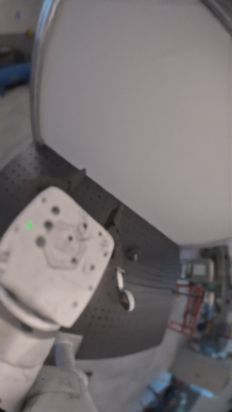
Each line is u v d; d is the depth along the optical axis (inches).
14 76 33.17
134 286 23.85
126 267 24.60
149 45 4.82
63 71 8.68
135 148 16.41
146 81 8.34
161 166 17.12
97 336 14.12
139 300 23.02
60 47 5.56
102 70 8.38
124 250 25.96
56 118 15.75
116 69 8.02
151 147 15.20
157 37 3.80
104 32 4.24
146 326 20.66
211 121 8.37
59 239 3.05
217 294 82.78
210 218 21.27
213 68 3.82
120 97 10.86
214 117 7.80
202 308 45.08
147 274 27.40
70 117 15.10
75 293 2.55
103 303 18.31
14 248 2.00
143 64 6.82
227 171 11.56
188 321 78.03
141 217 33.23
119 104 11.68
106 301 18.82
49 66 7.81
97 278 3.29
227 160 10.46
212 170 13.03
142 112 11.61
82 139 18.35
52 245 2.81
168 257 35.16
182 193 19.65
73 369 4.11
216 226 22.40
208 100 6.82
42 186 4.16
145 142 14.94
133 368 29.77
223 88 4.75
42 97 12.35
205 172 13.97
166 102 9.46
